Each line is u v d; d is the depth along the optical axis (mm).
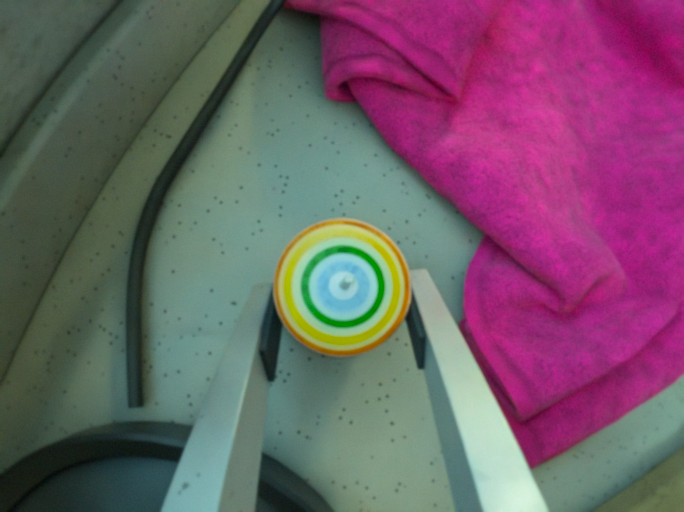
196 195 162
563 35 179
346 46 154
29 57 98
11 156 106
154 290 152
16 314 131
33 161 110
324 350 100
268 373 104
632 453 161
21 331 137
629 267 153
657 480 149
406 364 158
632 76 179
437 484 149
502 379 133
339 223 107
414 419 154
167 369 146
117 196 158
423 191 174
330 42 161
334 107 178
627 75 180
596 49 182
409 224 170
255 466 83
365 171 173
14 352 137
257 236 161
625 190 160
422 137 166
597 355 132
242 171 166
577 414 142
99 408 139
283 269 103
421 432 153
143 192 159
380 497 146
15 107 102
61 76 114
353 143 175
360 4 150
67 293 147
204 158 165
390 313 103
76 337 144
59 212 135
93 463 122
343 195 169
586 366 130
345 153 174
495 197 150
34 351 140
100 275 150
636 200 154
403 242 168
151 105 161
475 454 64
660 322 133
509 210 148
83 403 139
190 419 144
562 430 140
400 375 157
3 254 113
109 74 126
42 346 141
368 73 152
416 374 158
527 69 178
